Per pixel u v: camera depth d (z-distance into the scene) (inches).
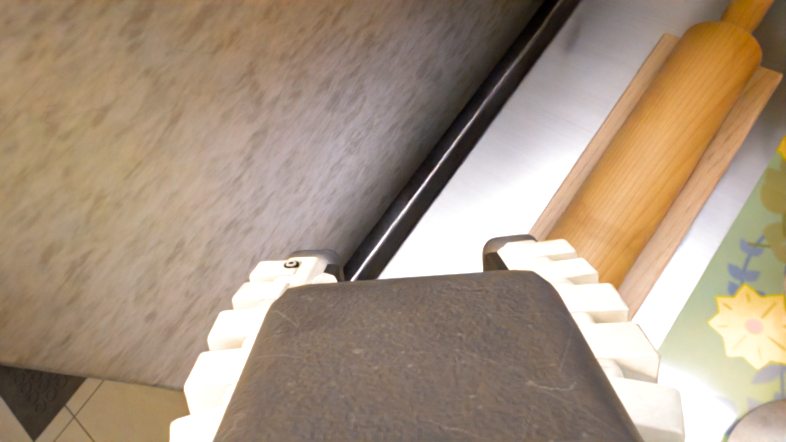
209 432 3.02
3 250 8.43
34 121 7.86
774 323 13.87
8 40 7.10
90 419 56.99
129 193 9.78
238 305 4.51
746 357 13.73
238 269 13.44
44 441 57.32
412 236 17.39
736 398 13.43
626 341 3.51
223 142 10.99
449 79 17.23
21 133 7.79
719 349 13.95
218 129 10.71
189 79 9.61
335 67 12.59
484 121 21.15
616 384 3.13
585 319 3.82
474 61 17.98
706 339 14.11
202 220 11.60
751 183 15.41
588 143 17.14
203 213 11.52
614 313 3.91
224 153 11.16
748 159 15.69
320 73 12.28
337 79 12.86
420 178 19.94
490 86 20.75
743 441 12.71
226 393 3.39
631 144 14.22
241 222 12.65
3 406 60.32
